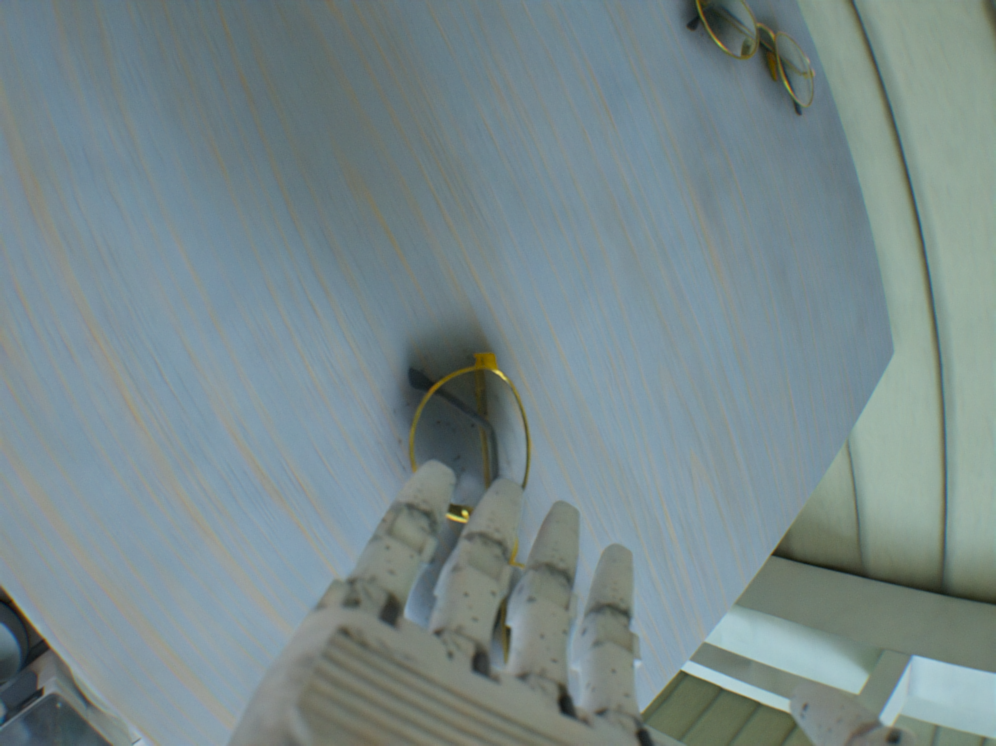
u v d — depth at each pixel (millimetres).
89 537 155
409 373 211
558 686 122
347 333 203
